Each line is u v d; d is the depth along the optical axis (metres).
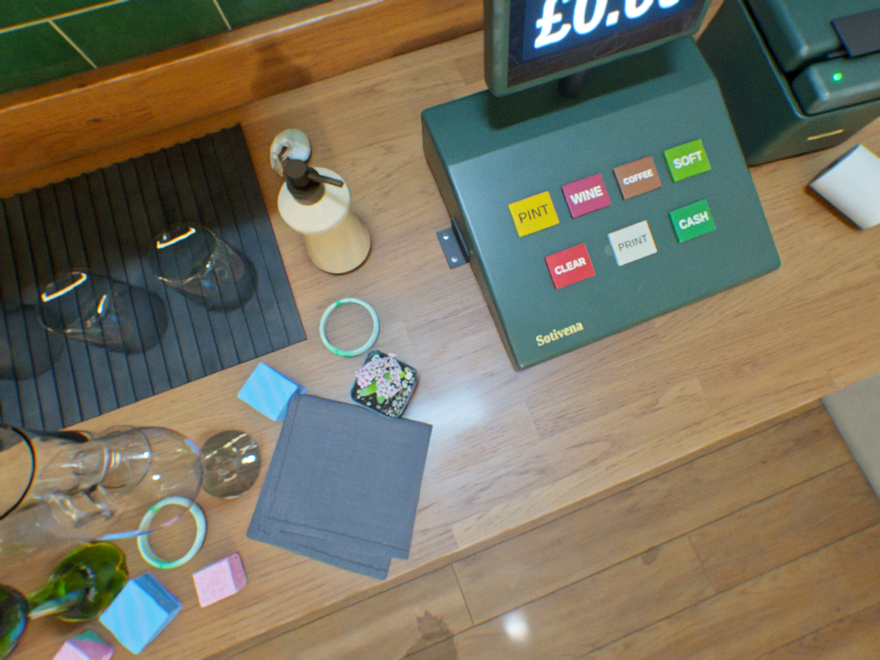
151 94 0.530
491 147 0.488
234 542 0.473
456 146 0.488
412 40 0.598
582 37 0.402
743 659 1.245
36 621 0.455
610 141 0.500
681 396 0.514
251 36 0.512
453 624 1.255
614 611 1.267
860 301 0.543
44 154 0.553
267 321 0.526
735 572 1.294
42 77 0.489
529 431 0.504
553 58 0.411
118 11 0.456
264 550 0.472
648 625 1.261
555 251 0.493
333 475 0.486
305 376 0.514
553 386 0.515
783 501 1.340
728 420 0.509
